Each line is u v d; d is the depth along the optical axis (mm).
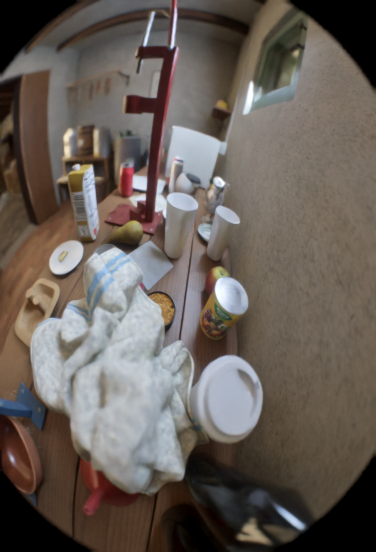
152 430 109
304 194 174
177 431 156
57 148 1409
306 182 167
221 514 81
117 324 194
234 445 182
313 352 119
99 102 1346
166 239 408
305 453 62
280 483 61
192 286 394
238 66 787
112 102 1380
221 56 879
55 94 789
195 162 775
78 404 98
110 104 1397
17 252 1133
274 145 272
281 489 53
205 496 113
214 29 528
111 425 85
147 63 1019
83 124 1545
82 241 387
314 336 124
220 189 510
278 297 220
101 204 538
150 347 177
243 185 485
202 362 280
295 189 198
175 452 122
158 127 311
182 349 264
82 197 300
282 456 89
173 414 178
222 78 1100
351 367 58
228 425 111
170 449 123
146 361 175
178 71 1108
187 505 99
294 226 200
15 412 64
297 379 130
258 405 126
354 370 53
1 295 746
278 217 252
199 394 138
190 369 241
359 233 71
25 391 120
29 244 1278
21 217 1519
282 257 227
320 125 108
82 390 109
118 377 118
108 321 186
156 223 513
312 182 152
